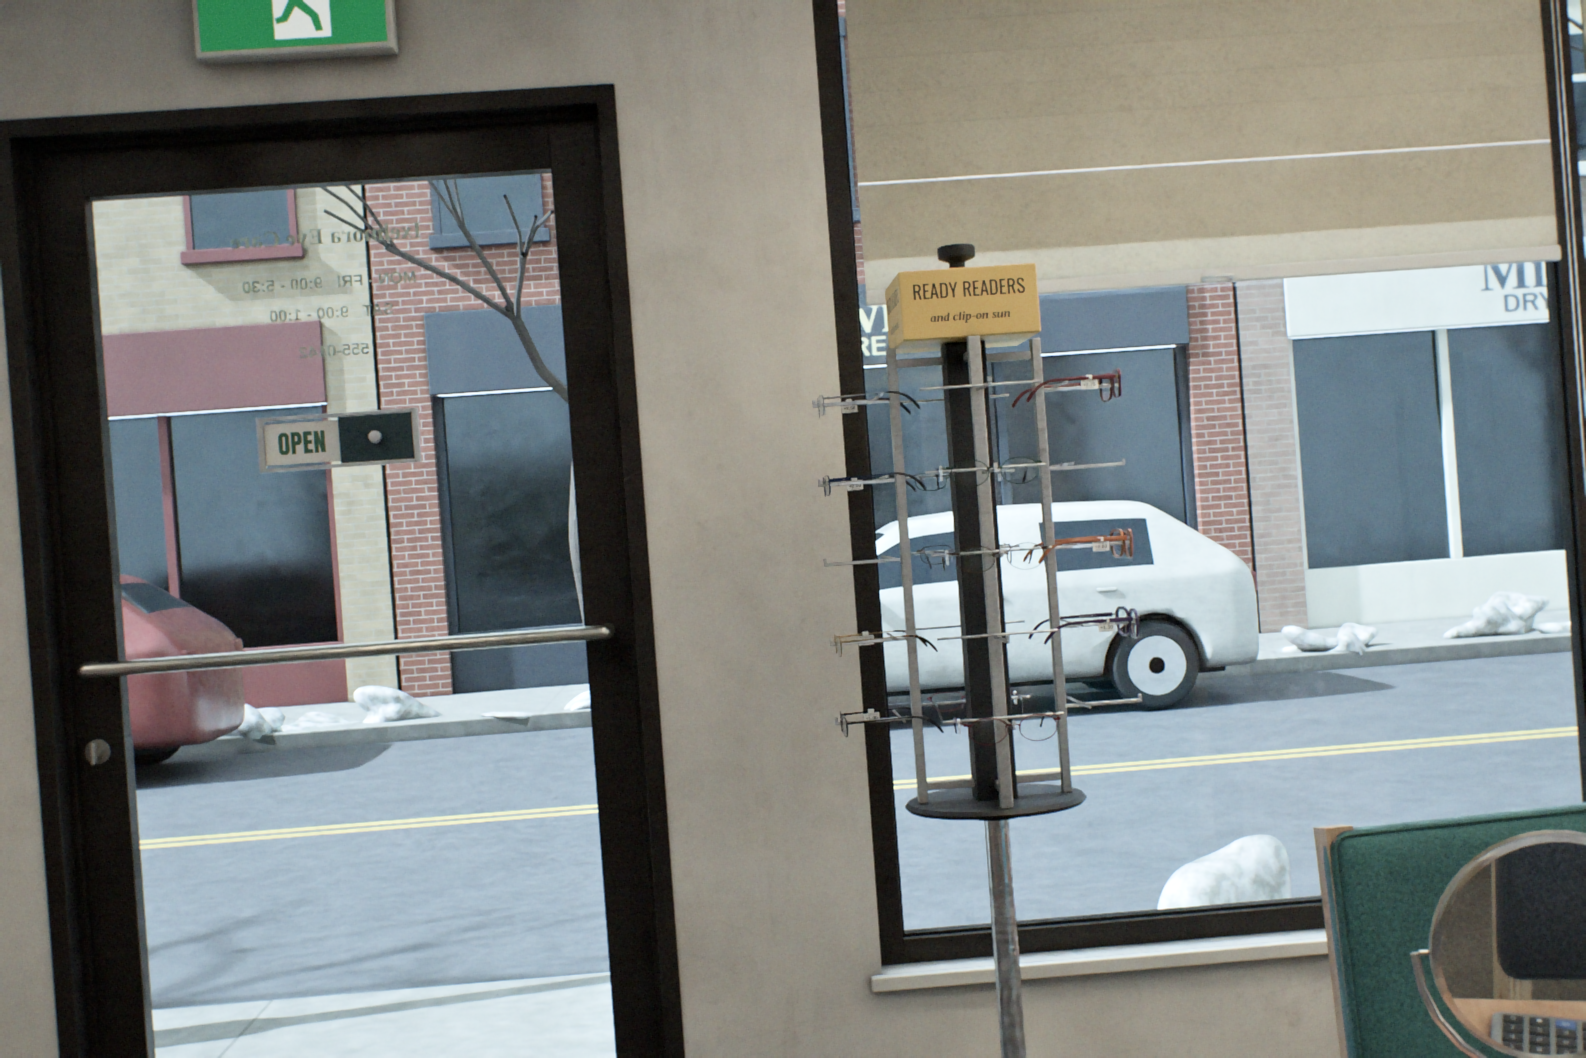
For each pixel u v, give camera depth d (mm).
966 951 3192
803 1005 3118
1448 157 3210
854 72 3162
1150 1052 3147
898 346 2743
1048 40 3179
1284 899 3259
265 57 3040
